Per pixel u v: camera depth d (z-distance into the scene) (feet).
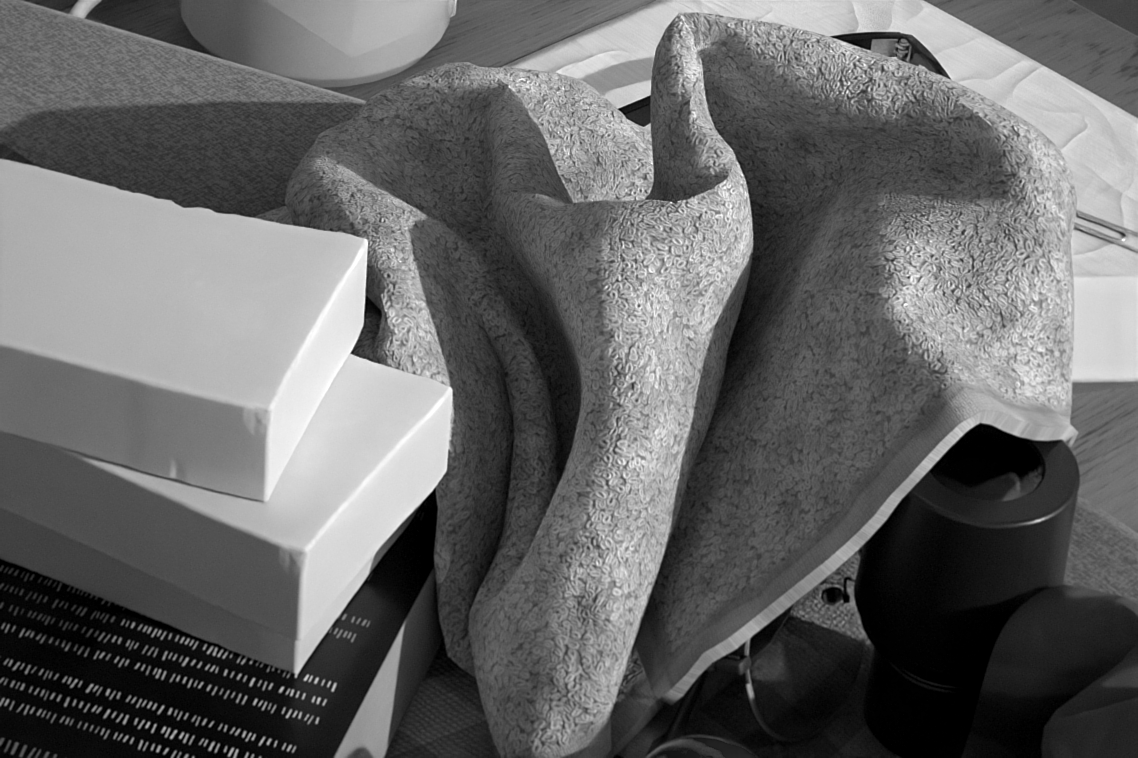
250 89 2.987
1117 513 3.828
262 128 2.933
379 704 2.228
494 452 2.353
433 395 2.227
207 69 3.010
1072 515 2.198
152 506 2.126
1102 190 3.788
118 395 2.100
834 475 2.217
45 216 2.229
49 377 2.110
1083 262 3.654
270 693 2.194
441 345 2.321
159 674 2.199
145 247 2.209
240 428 2.084
